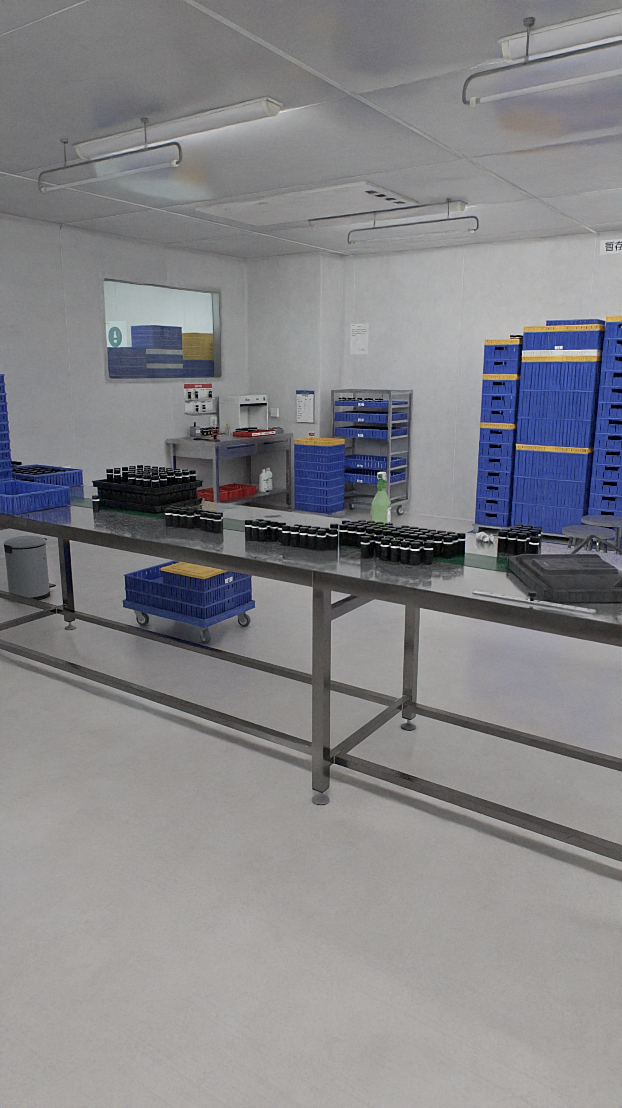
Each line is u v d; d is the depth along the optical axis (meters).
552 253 6.356
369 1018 1.681
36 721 3.094
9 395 5.672
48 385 5.941
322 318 7.329
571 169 4.192
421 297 7.090
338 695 3.346
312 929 1.947
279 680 3.506
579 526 4.599
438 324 7.046
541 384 6.142
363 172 4.264
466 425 7.082
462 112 3.266
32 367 5.802
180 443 6.954
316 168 4.182
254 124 3.430
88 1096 1.499
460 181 4.463
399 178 4.395
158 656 3.797
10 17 2.391
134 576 4.156
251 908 2.023
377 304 7.359
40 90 3.015
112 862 2.211
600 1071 1.555
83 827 2.379
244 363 7.866
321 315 7.305
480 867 2.191
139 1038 1.629
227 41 2.562
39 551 4.667
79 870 2.175
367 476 7.247
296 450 7.212
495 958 1.852
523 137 3.615
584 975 1.801
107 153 3.700
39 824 2.394
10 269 5.540
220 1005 1.714
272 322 7.618
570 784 2.631
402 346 7.295
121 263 6.373
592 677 3.546
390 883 2.122
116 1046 1.610
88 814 2.449
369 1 2.284
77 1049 1.603
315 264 7.209
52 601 4.692
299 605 4.621
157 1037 1.632
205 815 2.444
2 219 5.436
